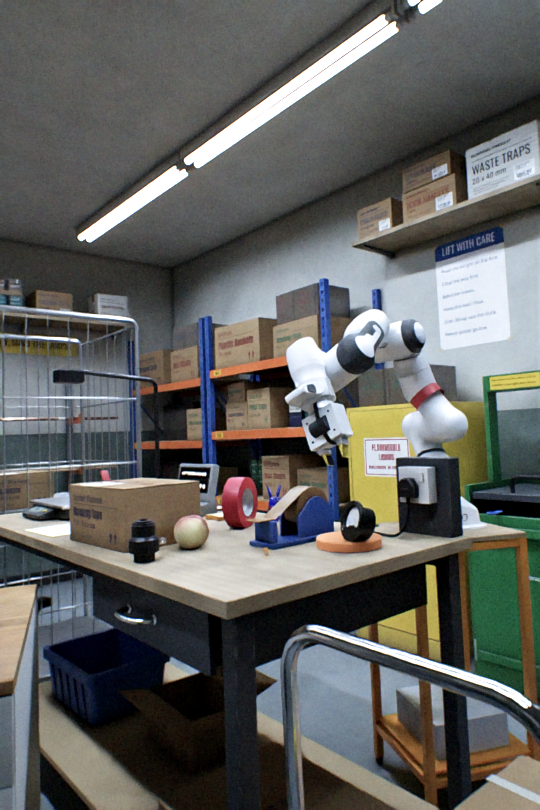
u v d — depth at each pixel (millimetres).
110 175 3586
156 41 2393
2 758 828
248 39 2403
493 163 2779
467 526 1856
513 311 2985
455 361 3239
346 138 3247
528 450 2917
